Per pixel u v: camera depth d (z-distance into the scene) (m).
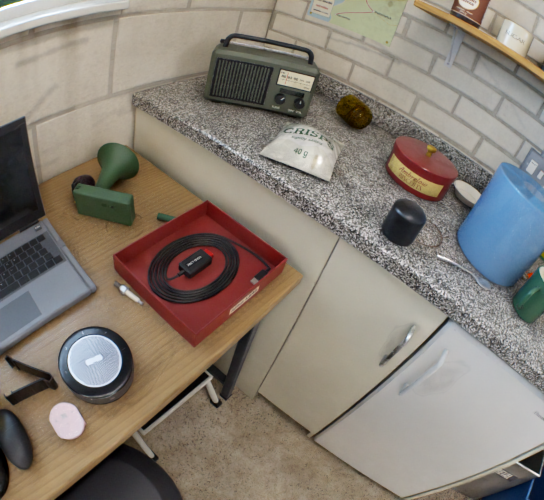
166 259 0.677
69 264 0.592
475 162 0.894
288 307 0.878
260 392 1.204
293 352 0.958
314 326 0.852
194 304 0.631
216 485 1.018
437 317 0.626
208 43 0.923
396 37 0.853
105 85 0.743
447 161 0.802
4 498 0.289
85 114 0.750
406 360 0.752
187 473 1.022
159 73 0.863
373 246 0.625
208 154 0.785
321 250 0.726
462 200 0.828
